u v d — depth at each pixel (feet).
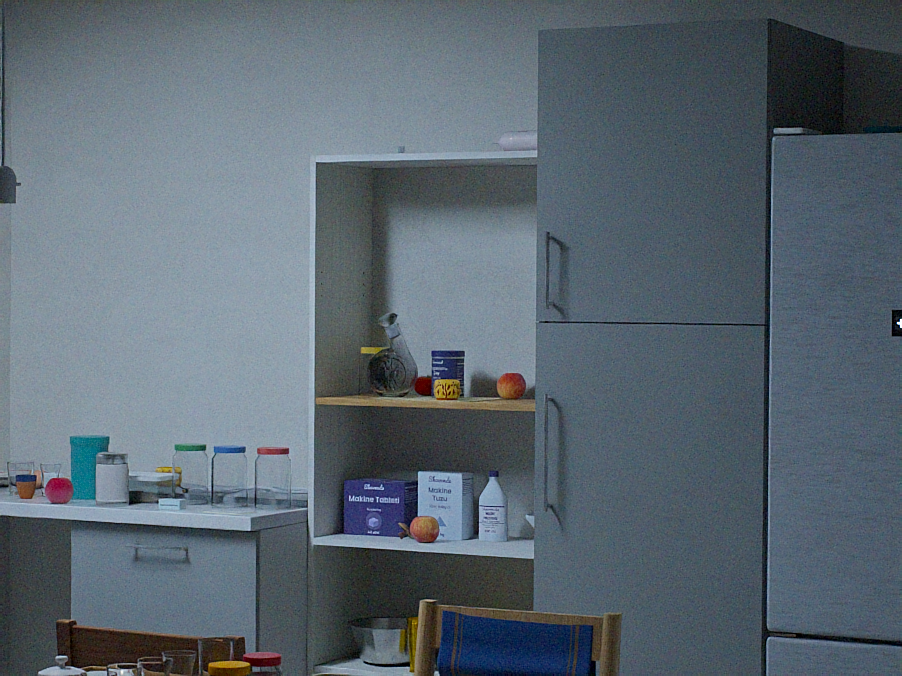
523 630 14.513
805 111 18.325
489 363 20.726
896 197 16.729
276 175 21.827
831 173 16.951
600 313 18.172
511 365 20.625
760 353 17.567
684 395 17.856
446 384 19.871
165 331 22.431
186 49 22.274
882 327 16.790
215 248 22.152
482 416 20.765
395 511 20.493
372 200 21.255
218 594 19.851
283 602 20.081
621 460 18.107
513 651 14.524
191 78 22.252
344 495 20.700
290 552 20.174
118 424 22.701
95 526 20.436
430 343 20.998
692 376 17.824
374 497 20.577
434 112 21.043
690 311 17.824
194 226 22.260
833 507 16.979
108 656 14.135
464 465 20.856
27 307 23.193
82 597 20.512
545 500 18.283
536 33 20.562
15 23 23.213
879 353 16.803
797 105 18.146
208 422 22.216
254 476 21.985
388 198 21.178
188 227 22.291
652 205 17.957
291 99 21.739
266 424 21.915
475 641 14.644
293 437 21.780
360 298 21.087
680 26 17.830
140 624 20.229
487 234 20.717
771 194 17.179
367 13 21.350
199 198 22.229
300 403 21.739
